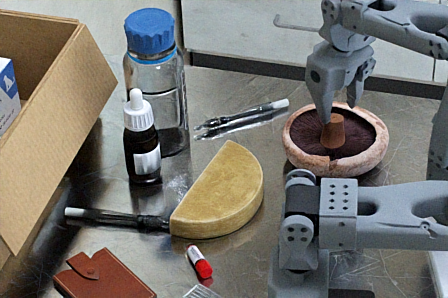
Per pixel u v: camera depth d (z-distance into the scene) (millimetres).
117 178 1322
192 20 2788
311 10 2675
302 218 885
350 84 1273
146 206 1284
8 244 1150
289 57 2779
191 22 2793
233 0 2718
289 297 928
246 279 1195
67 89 1278
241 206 1240
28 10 1993
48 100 1244
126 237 1248
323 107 1247
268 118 1394
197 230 1230
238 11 2734
